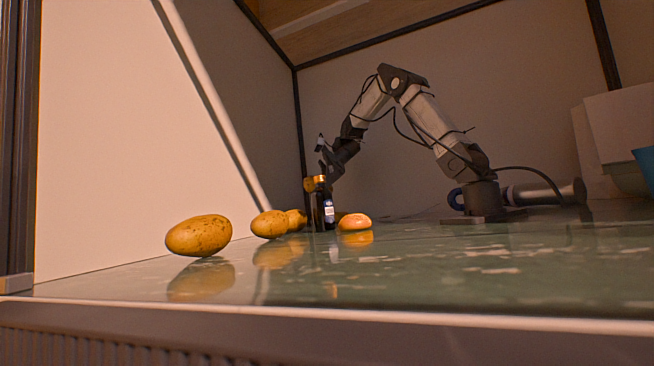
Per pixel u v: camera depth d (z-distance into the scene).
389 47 0.954
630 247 0.152
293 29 0.873
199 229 0.299
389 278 0.143
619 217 0.277
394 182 0.912
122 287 0.199
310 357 0.078
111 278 0.246
